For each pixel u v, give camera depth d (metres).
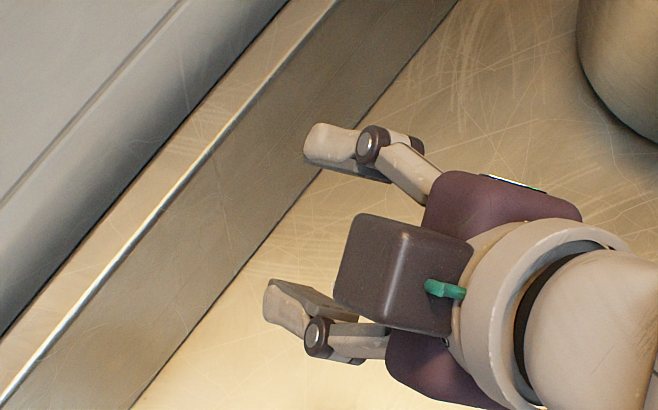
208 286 0.583
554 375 0.285
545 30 0.651
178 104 0.534
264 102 0.532
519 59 0.645
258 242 0.605
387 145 0.393
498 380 0.306
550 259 0.311
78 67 0.458
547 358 0.286
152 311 0.547
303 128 0.579
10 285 0.497
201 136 0.518
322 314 0.405
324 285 0.602
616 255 0.294
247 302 0.600
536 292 0.301
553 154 0.624
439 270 0.318
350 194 0.619
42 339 0.487
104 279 0.497
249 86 0.526
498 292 0.302
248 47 0.535
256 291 0.602
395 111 0.636
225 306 0.599
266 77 0.528
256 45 0.534
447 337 0.326
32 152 0.462
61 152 0.478
